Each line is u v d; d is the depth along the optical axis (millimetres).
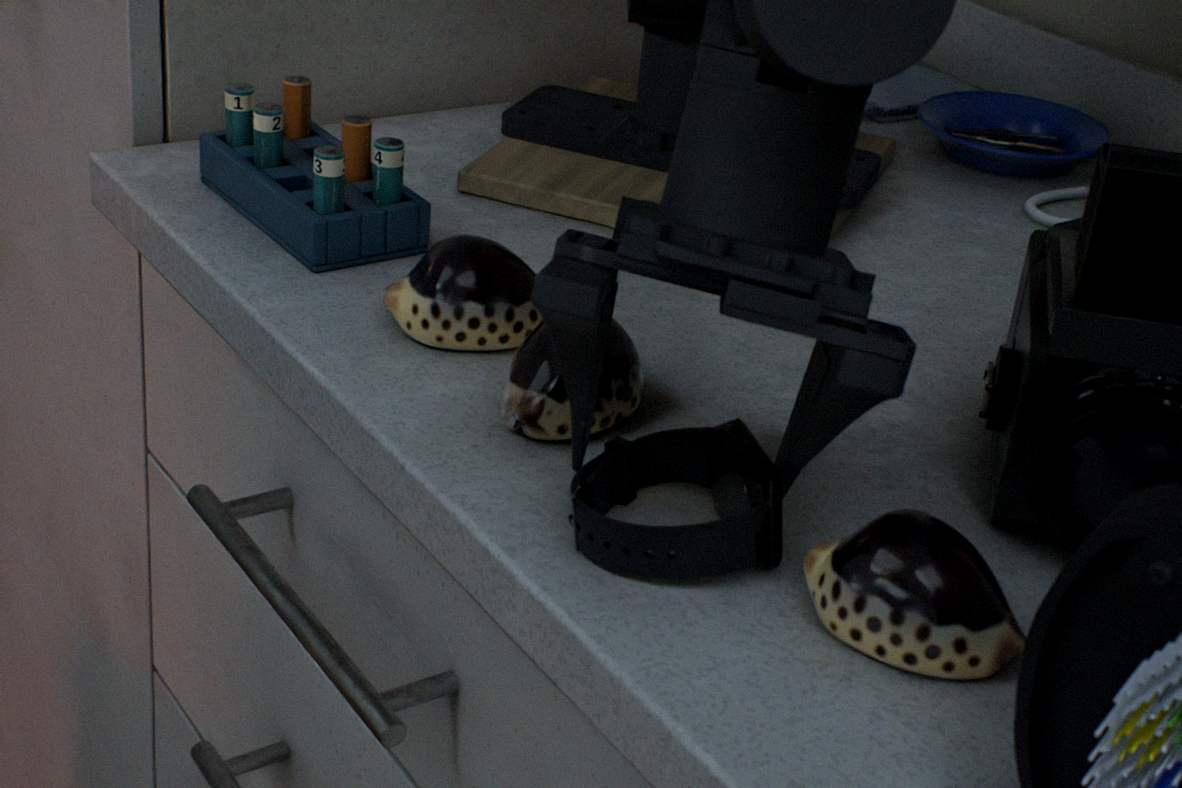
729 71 557
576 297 546
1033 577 641
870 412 742
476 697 717
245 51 948
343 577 811
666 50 913
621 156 941
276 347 759
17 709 1427
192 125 950
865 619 578
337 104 993
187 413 949
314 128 908
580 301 546
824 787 528
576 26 1059
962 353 801
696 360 771
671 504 663
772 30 484
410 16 994
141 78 925
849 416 583
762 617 603
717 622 598
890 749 547
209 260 818
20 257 1164
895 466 704
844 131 563
